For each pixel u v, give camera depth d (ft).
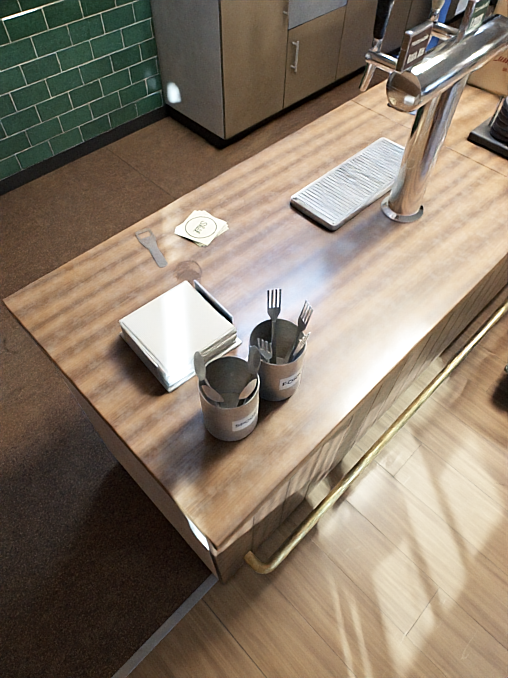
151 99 9.635
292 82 9.504
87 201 8.528
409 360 4.535
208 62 8.195
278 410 2.851
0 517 5.349
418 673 4.573
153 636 4.709
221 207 3.919
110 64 8.574
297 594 4.949
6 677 4.505
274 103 9.496
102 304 3.304
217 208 3.911
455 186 4.128
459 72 2.843
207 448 2.705
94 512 5.396
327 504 4.798
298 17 8.560
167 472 2.621
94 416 3.990
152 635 4.714
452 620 4.834
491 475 5.718
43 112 8.229
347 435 4.588
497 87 4.993
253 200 3.977
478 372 6.561
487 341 6.869
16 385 6.330
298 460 2.672
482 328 6.126
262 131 9.909
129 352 3.076
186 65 8.673
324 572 5.073
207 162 9.257
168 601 4.893
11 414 6.085
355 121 4.701
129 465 4.408
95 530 5.284
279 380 2.671
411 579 5.047
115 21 8.173
